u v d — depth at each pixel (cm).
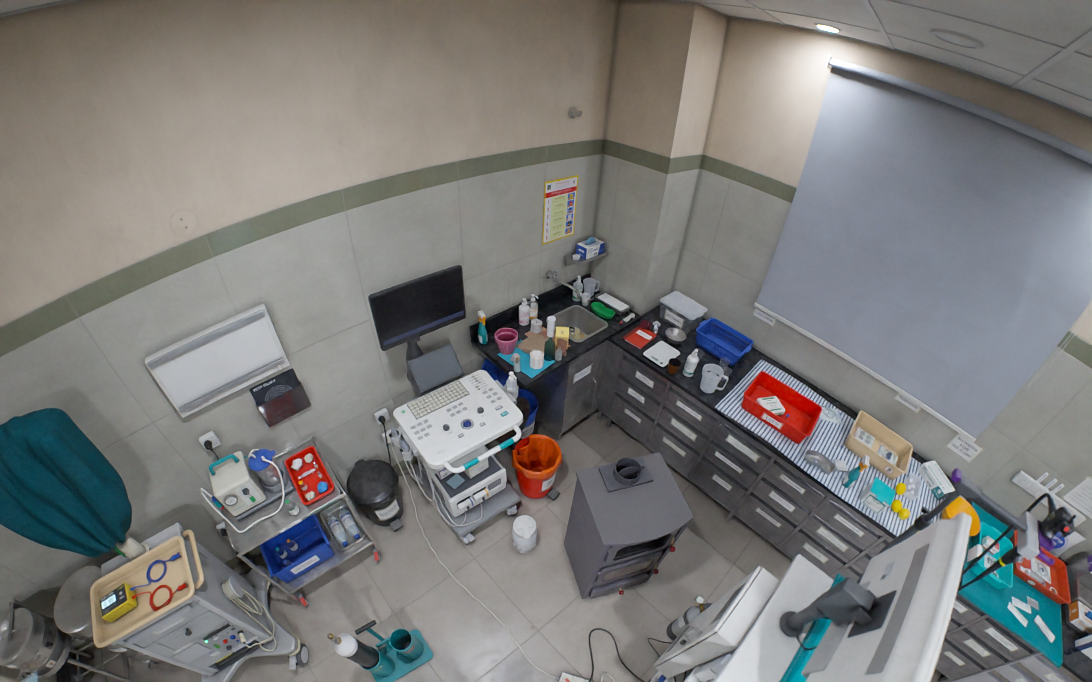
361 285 189.6
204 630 128.2
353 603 207.7
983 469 171.1
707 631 106.6
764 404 228.0
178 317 131.2
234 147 117.6
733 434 230.9
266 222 141.3
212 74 98.2
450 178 192.0
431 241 205.1
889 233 173.0
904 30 97.2
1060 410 128.2
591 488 187.5
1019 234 121.0
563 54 191.7
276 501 172.1
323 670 175.2
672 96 200.9
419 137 169.0
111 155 87.3
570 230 275.1
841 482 190.8
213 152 113.0
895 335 190.7
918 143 142.5
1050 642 104.9
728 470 244.3
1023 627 114.3
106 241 98.4
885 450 206.6
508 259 250.6
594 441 314.5
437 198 193.4
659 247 265.8
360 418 232.2
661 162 226.8
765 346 270.0
